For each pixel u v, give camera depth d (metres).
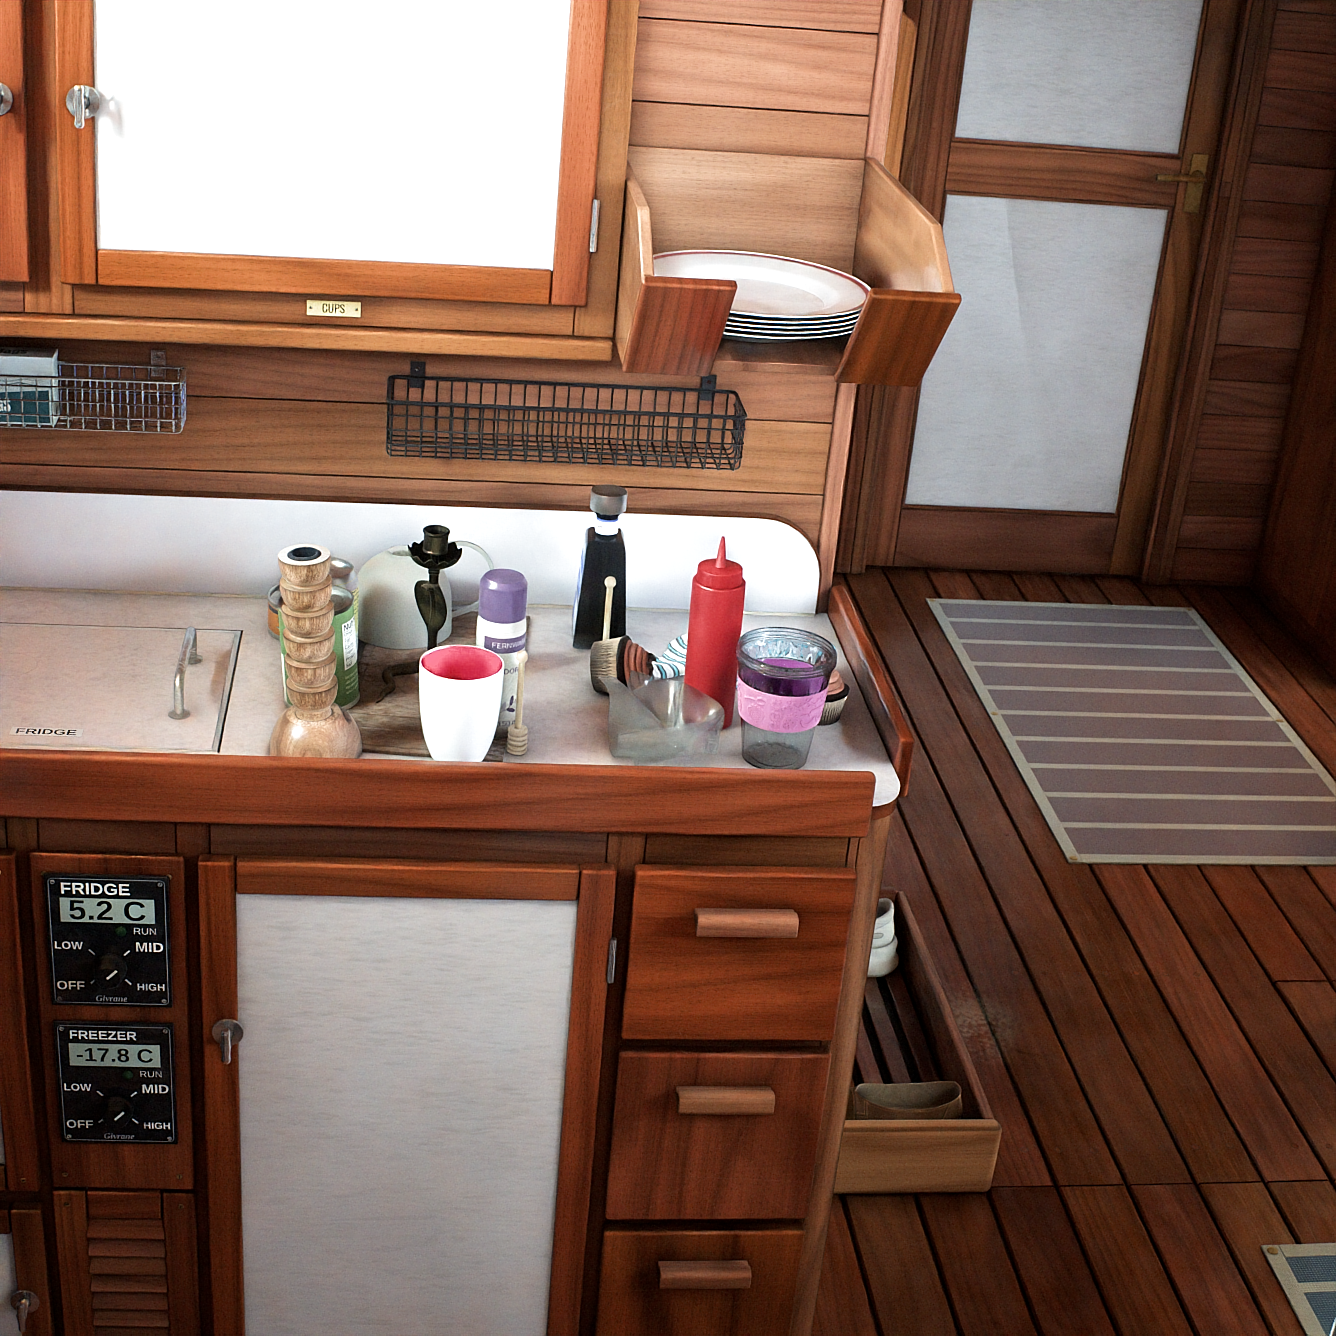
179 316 2.016
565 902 2.034
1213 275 4.800
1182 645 4.786
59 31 1.869
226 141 1.934
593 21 1.917
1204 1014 3.382
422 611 2.156
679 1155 2.177
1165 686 4.566
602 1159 2.195
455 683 1.961
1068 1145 3.033
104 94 1.903
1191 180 4.670
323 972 2.041
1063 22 4.560
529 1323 2.265
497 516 2.349
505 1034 2.094
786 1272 2.263
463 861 2.012
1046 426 4.971
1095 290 4.837
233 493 2.315
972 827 3.911
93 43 1.881
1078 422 4.975
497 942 2.046
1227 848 3.904
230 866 1.974
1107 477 5.044
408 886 2.003
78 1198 2.135
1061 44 4.581
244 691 2.139
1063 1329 2.668
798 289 2.181
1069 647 4.722
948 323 1.912
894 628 4.749
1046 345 4.883
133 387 2.253
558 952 2.058
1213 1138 3.072
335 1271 2.206
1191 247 4.804
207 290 2.008
